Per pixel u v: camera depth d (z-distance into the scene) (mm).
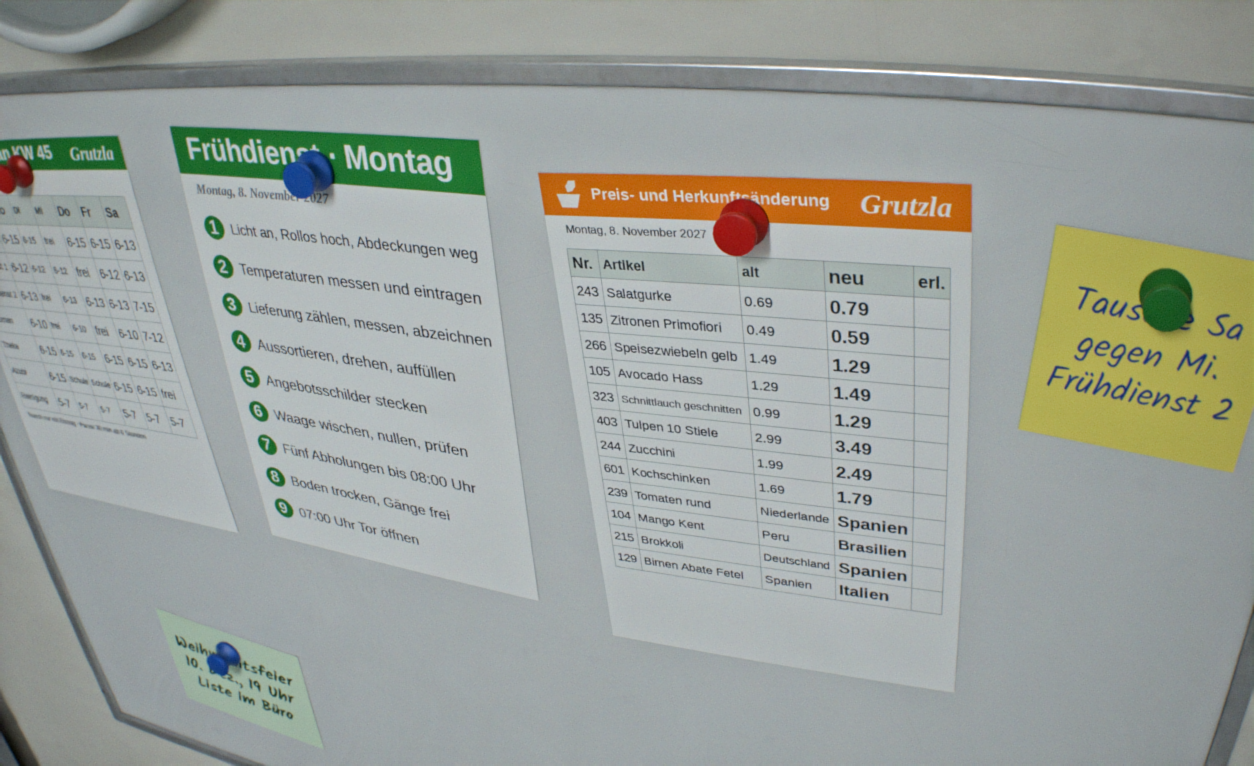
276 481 768
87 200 711
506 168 576
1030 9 449
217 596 869
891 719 655
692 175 537
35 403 846
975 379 531
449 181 593
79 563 936
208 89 627
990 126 471
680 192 544
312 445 735
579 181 563
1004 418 534
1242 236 447
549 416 644
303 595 821
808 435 582
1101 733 600
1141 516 529
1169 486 515
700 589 662
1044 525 553
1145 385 496
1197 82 431
